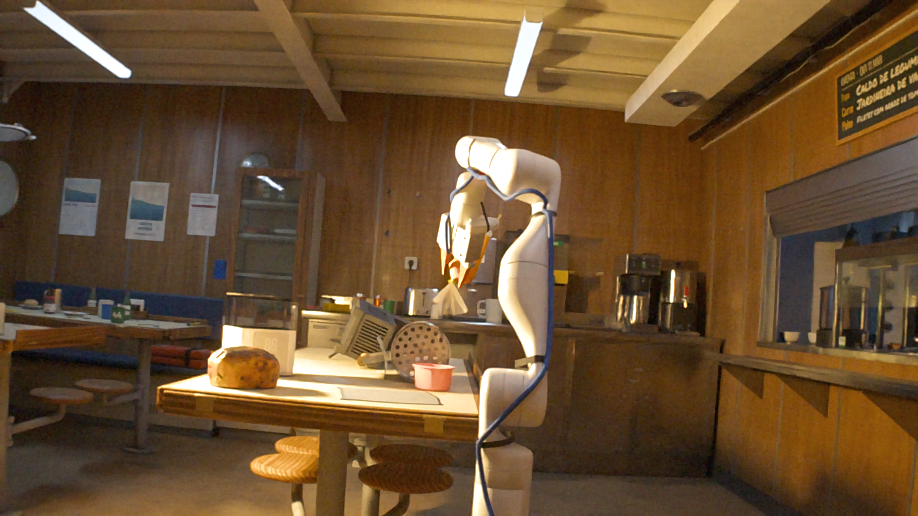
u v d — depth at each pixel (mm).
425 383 2013
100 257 5149
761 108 4136
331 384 1985
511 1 3465
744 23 2606
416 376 2037
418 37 4055
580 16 3470
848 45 3105
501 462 1158
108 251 5151
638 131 5192
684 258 5133
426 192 5170
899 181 2725
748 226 4263
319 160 5188
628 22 3468
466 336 5095
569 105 4694
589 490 4076
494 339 4513
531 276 1254
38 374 4693
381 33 4027
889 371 2655
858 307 3506
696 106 3737
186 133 5206
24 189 5185
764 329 3999
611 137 5192
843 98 3120
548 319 1229
